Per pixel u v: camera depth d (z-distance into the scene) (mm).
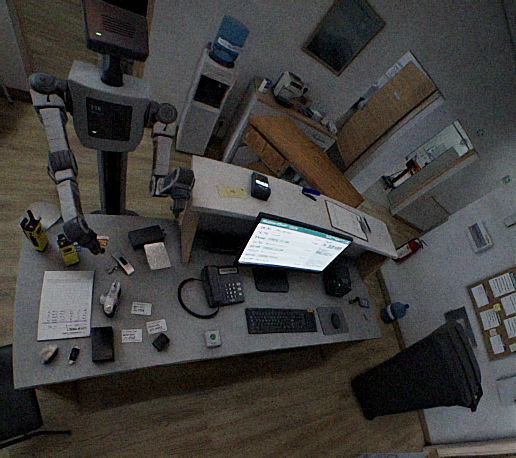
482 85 1785
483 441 2723
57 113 331
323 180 1526
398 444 2913
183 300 961
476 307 2586
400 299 3304
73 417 946
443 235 2697
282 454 1884
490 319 2494
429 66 1578
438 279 2865
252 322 1173
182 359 915
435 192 4010
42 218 520
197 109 1350
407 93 2313
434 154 6658
